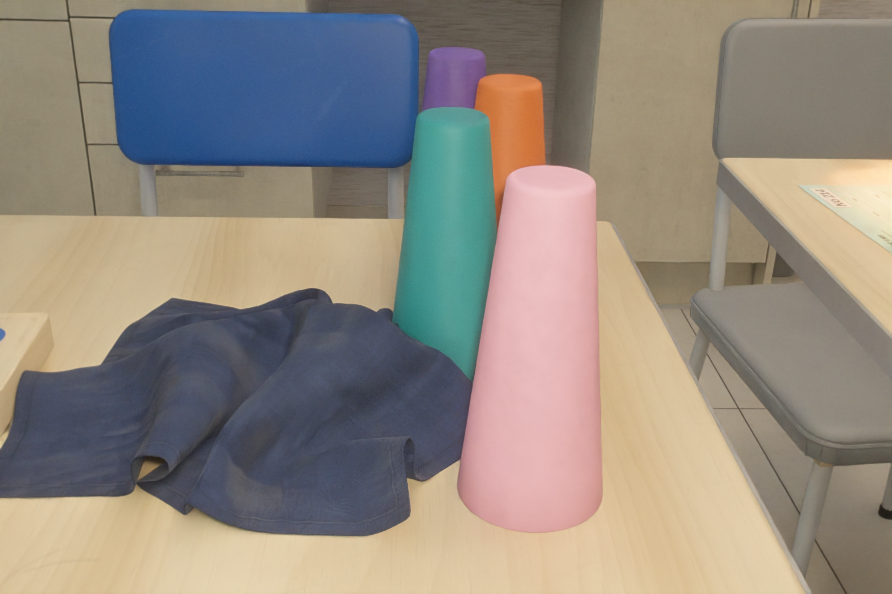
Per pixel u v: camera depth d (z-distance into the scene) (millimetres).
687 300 2474
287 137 1323
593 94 2203
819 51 1350
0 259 782
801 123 1375
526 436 472
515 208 443
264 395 527
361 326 549
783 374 1228
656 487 525
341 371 539
